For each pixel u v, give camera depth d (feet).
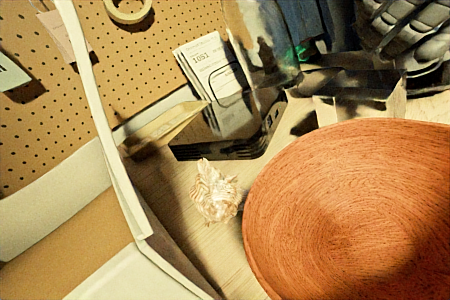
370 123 0.366
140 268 0.191
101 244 0.631
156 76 1.564
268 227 0.342
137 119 1.599
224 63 1.471
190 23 1.630
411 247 0.273
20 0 0.996
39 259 0.698
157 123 1.567
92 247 0.633
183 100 1.805
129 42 1.382
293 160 0.416
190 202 0.678
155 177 0.930
